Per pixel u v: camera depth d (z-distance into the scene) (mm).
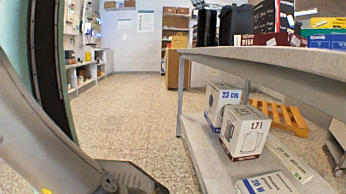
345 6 1543
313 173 506
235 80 2878
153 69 4746
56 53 327
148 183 524
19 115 91
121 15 4137
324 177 675
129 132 1355
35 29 235
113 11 4067
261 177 505
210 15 630
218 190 512
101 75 3619
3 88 81
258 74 240
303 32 489
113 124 1481
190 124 1062
